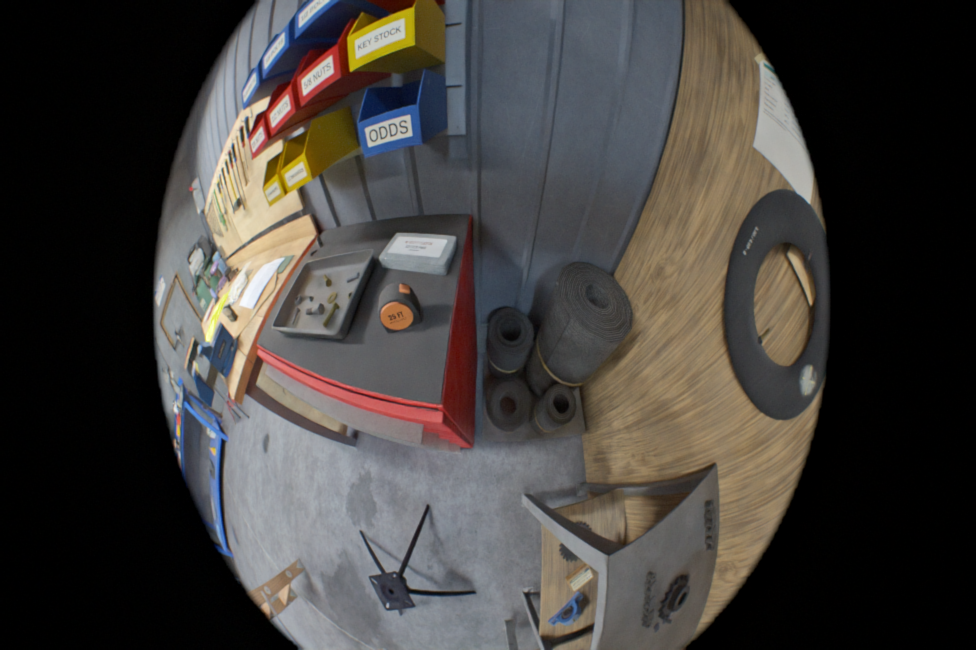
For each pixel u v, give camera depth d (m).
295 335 0.301
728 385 0.173
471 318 0.759
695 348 0.315
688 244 0.342
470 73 0.323
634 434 0.532
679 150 0.298
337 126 0.288
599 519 0.430
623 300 0.590
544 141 0.447
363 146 0.248
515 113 0.409
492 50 0.286
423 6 0.111
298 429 0.761
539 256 0.759
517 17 0.213
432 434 0.389
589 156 0.470
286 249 0.543
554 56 0.275
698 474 0.180
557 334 0.627
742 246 0.126
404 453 0.881
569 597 0.239
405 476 0.804
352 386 0.268
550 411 0.661
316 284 0.402
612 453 0.644
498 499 0.778
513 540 0.636
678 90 0.204
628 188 0.515
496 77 0.340
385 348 0.315
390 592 0.251
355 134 0.371
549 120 0.403
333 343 0.307
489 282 0.866
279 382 0.269
